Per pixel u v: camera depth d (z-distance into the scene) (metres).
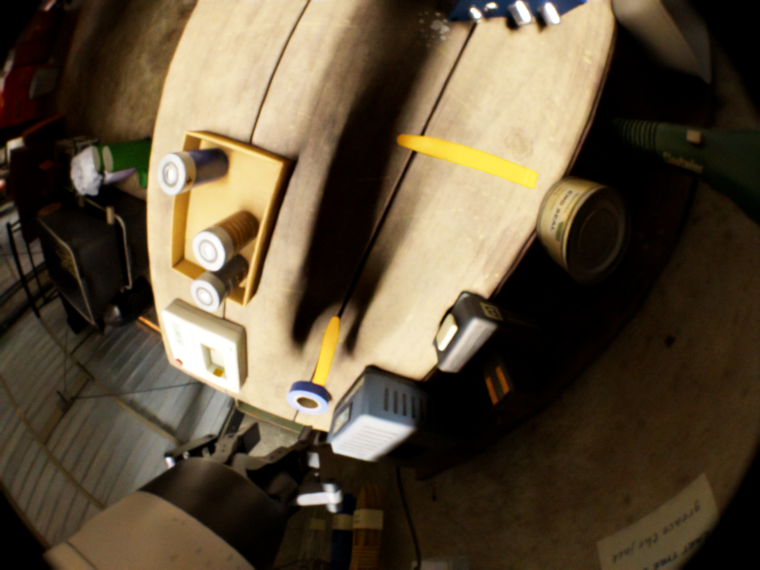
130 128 0.780
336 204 0.204
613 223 0.141
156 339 1.489
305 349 0.293
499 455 0.257
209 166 0.158
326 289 0.247
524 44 0.114
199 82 0.146
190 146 0.163
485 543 0.171
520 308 0.242
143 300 1.193
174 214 0.188
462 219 0.201
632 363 0.139
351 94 0.157
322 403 0.320
